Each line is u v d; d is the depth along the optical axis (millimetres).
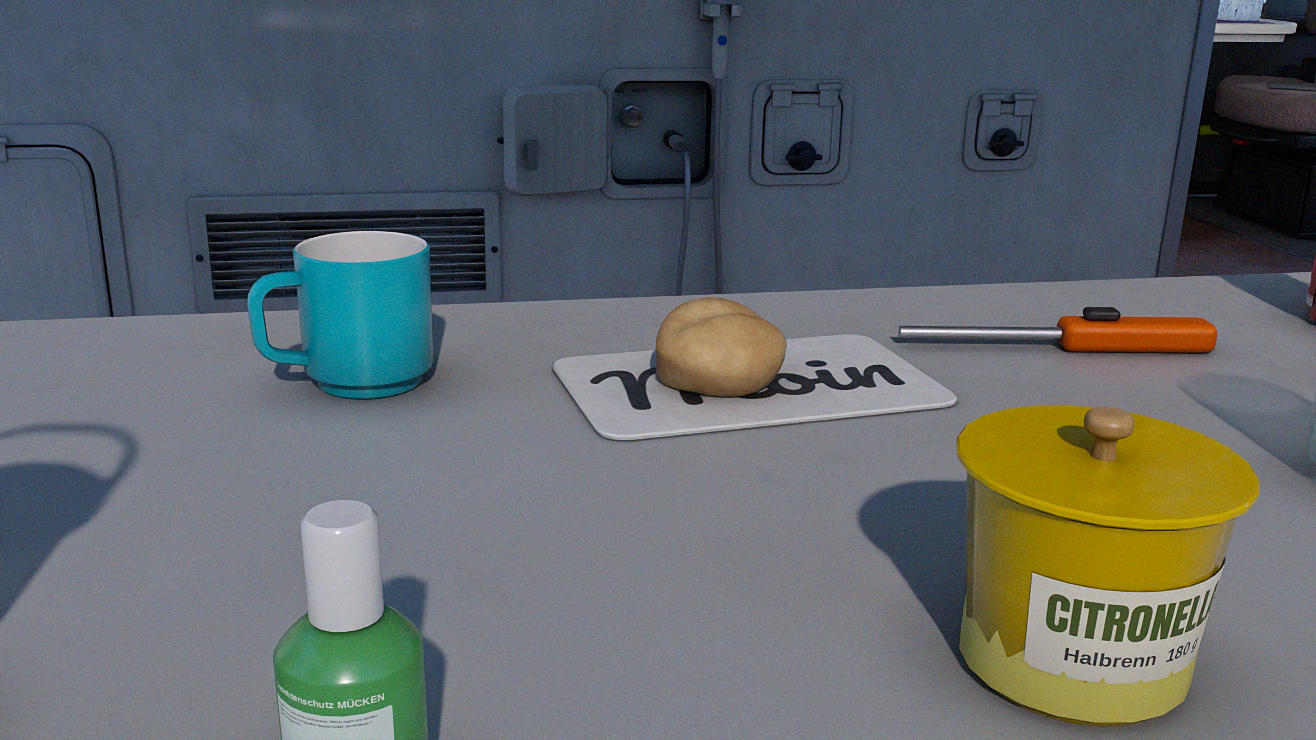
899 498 656
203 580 560
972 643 494
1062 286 1054
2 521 609
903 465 696
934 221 2427
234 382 795
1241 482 457
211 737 453
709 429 732
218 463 678
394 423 737
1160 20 2380
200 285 2171
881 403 775
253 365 826
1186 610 452
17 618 526
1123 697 462
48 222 2086
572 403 774
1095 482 454
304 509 628
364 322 746
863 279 2438
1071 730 469
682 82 2264
